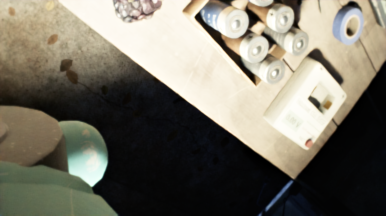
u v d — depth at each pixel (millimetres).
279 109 543
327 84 559
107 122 1362
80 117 1301
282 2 458
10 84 1123
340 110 660
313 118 576
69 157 130
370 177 1722
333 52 584
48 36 1129
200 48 464
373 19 605
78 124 145
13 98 1147
